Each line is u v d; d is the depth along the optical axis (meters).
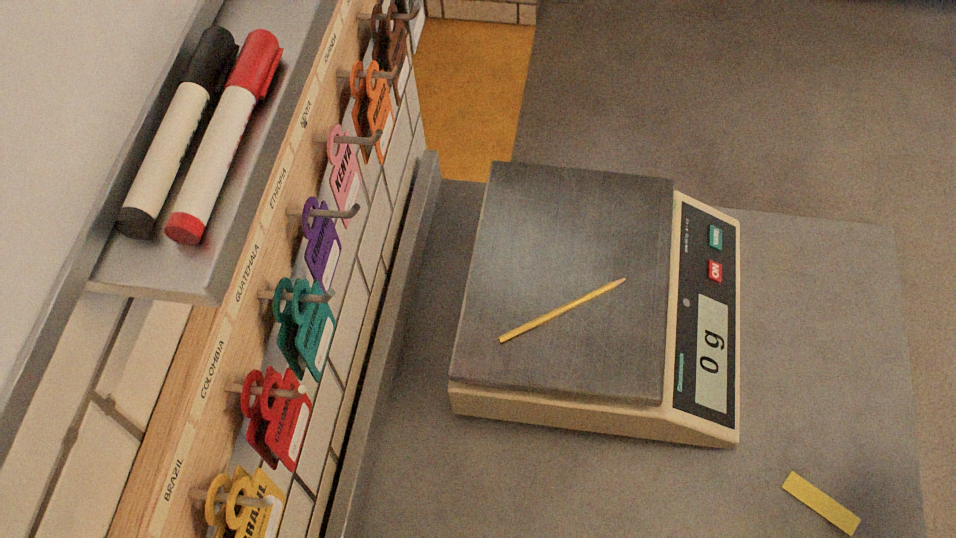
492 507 0.902
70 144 0.354
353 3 0.697
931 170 2.230
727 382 0.923
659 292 0.908
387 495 0.913
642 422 0.881
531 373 0.861
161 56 0.419
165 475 0.459
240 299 0.536
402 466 0.930
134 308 0.446
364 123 0.711
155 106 0.413
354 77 0.667
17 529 0.363
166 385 0.483
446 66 2.487
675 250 0.973
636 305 0.900
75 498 0.407
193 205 0.377
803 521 0.883
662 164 2.264
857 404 0.952
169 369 0.493
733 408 0.911
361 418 0.898
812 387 0.965
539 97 2.409
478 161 2.287
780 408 0.953
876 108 2.355
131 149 0.396
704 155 2.277
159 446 0.462
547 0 2.633
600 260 0.932
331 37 0.651
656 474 0.916
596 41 2.527
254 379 0.530
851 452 0.922
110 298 0.421
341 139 0.633
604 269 0.926
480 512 0.900
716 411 0.897
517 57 2.499
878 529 0.875
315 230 0.617
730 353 0.944
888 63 2.450
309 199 0.597
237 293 0.530
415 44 0.803
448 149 2.313
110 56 0.375
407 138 1.041
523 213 0.970
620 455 0.929
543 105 2.391
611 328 0.886
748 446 0.930
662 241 0.944
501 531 0.888
